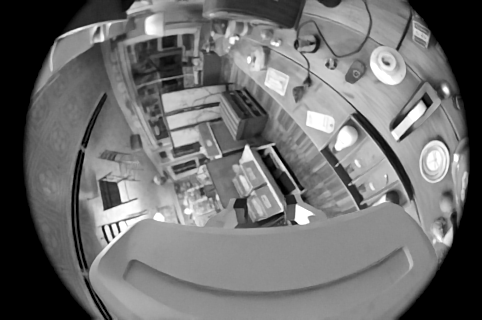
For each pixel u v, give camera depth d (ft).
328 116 1.164
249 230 0.217
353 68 0.703
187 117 8.380
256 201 5.596
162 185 18.664
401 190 0.573
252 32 1.618
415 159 0.441
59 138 1.451
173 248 0.174
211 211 24.086
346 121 0.958
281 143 6.213
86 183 3.120
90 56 2.452
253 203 5.615
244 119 5.832
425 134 0.322
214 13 0.820
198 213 22.362
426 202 0.307
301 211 0.296
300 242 0.169
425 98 0.223
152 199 12.310
